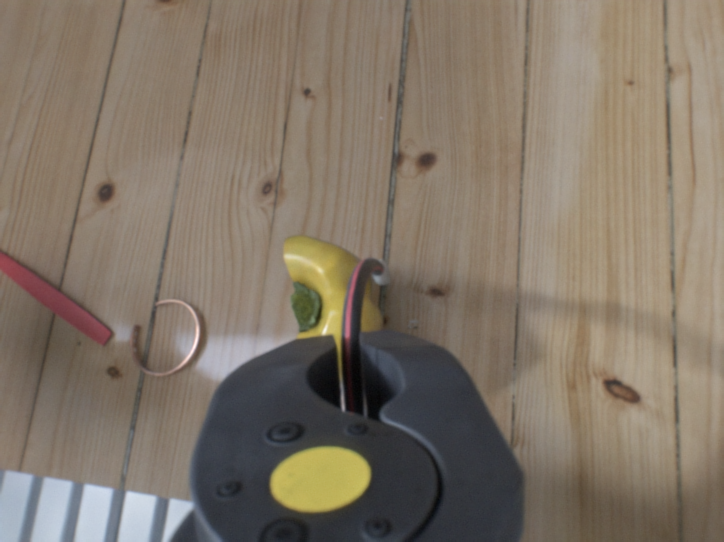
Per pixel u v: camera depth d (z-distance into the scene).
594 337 0.330
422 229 0.370
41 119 0.469
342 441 0.106
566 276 0.342
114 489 0.378
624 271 0.335
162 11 0.468
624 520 0.305
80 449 0.388
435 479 0.092
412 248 0.369
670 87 0.356
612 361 0.325
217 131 0.426
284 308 0.379
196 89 0.440
